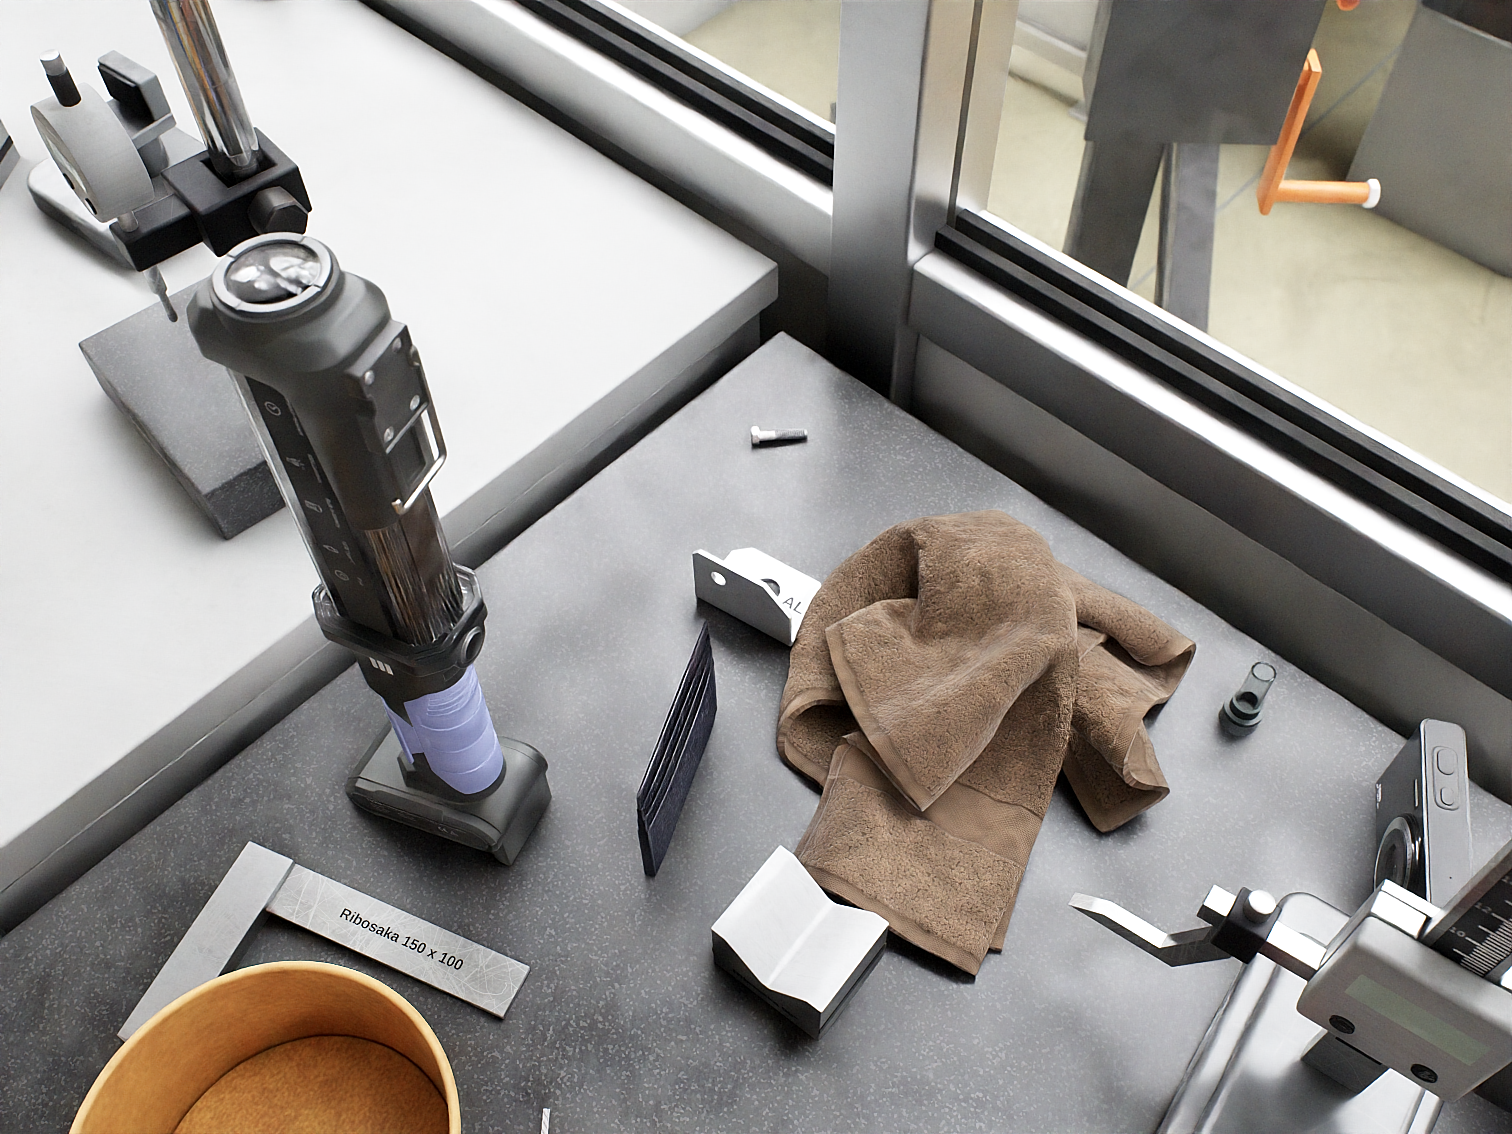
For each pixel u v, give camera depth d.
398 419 0.440
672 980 0.642
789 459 0.822
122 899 0.668
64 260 0.898
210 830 0.688
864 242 0.823
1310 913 0.622
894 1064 0.620
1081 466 0.842
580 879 0.671
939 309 0.823
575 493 0.809
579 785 0.700
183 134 0.936
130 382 0.781
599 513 0.800
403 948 0.647
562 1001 0.637
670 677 0.736
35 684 0.715
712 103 0.887
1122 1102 0.609
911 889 0.651
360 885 0.671
